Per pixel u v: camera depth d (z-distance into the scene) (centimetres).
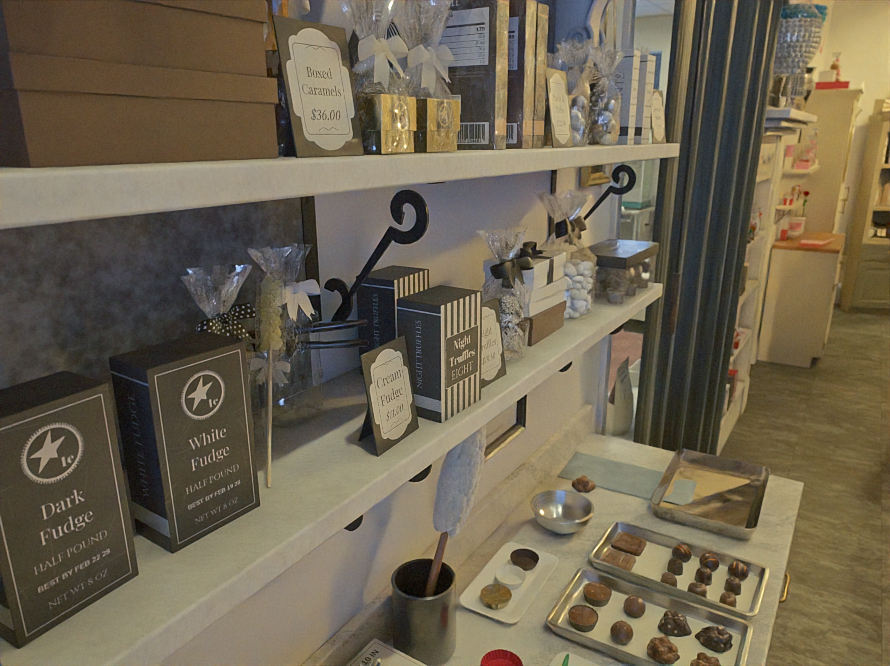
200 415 50.4
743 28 213.0
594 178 153.2
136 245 60.3
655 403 198.0
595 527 136.3
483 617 110.9
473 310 75.0
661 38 711.9
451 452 104.3
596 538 132.6
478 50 76.2
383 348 66.6
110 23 38.8
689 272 207.1
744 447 369.4
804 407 423.3
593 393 183.5
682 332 212.9
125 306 60.3
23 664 40.0
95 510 44.3
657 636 106.0
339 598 96.4
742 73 216.6
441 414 72.9
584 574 119.4
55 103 36.4
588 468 160.1
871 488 326.2
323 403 78.9
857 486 328.1
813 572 263.7
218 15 44.6
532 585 117.7
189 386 49.2
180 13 42.3
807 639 228.7
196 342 52.2
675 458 159.5
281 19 50.2
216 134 45.8
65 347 56.2
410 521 110.2
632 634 104.1
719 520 137.9
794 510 142.3
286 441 69.1
